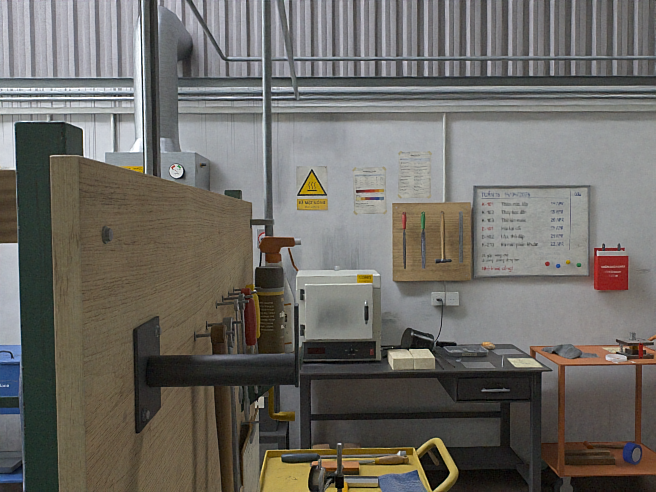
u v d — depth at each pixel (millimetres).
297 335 608
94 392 477
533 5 4047
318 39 4045
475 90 3891
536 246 3959
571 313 3994
